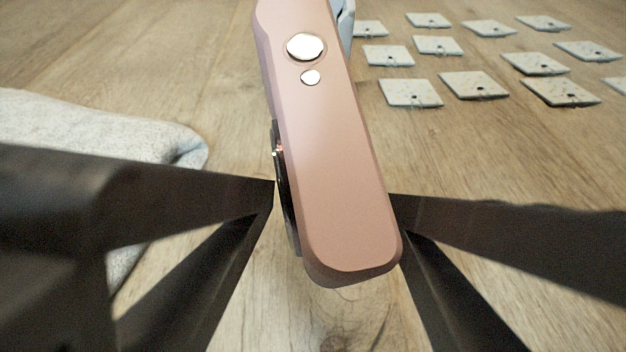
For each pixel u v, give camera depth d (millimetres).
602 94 319
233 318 161
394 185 227
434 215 71
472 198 220
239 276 79
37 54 354
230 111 286
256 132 266
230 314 162
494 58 370
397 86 314
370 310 165
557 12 481
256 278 176
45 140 204
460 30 425
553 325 162
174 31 404
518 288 175
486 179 233
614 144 264
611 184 232
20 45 368
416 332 158
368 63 346
